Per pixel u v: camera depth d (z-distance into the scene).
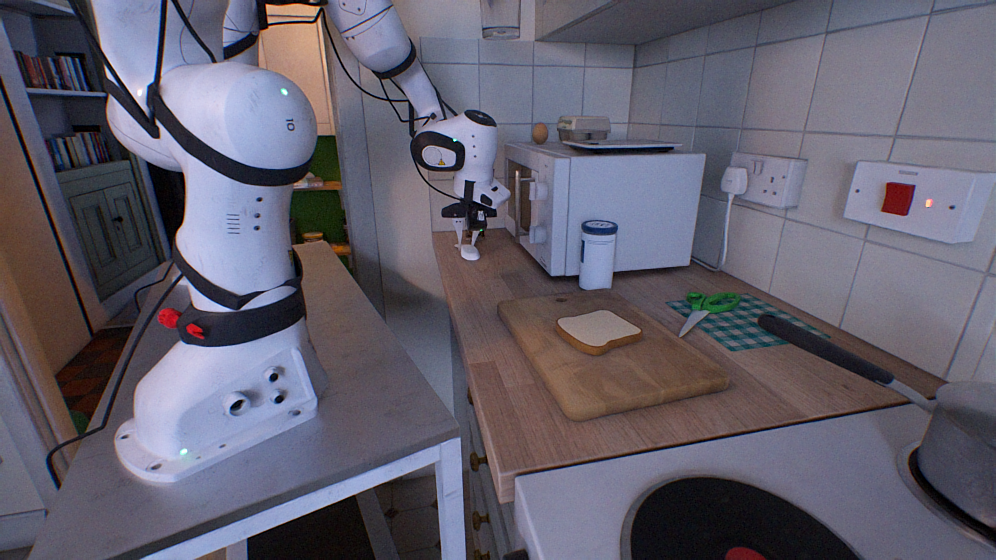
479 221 0.974
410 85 0.931
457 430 0.514
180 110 0.387
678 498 0.398
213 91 0.376
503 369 0.616
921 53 0.586
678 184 0.915
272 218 0.470
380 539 1.125
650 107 1.223
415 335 1.423
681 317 0.772
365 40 0.768
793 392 0.566
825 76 0.719
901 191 0.580
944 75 0.563
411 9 1.117
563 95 1.269
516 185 0.971
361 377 0.606
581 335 0.640
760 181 0.818
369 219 1.256
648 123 1.241
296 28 2.110
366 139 1.191
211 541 0.404
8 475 1.274
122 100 0.415
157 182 3.435
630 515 0.386
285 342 0.512
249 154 0.391
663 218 0.934
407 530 1.395
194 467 0.445
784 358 0.644
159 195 3.468
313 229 2.623
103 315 2.715
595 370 0.577
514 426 0.504
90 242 2.714
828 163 0.726
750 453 0.462
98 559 0.360
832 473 0.436
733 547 0.356
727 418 0.518
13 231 2.045
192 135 0.387
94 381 2.162
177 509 0.405
